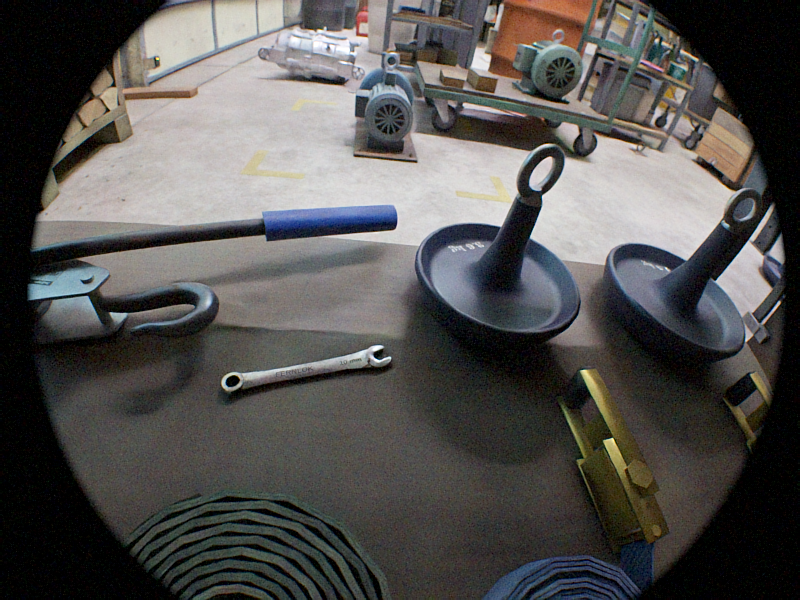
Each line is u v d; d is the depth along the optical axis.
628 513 0.200
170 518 0.162
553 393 0.311
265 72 1.994
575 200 1.208
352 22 4.519
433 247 0.369
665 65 1.721
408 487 0.235
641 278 0.399
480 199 1.087
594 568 0.172
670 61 1.821
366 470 0.240
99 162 0.957
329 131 1.336
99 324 0.276
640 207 1.283
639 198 1.355
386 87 1.172
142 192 0.857
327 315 0.340
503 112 2.005
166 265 0.356
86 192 0.828
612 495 0.217
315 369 0.288
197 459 0.224
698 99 2.211
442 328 0.350
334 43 1.776
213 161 1.030
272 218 0.334
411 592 0.188
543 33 1.662
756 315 0.508
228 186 0.930
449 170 1.218
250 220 0.332
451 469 0.249
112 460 0.209
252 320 0.321
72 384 0.240
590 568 0.172
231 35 2.528
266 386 0.275
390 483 0.236
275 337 0.311
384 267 0.407
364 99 1.134
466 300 0.324
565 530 0.225
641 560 0.183
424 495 0.233
